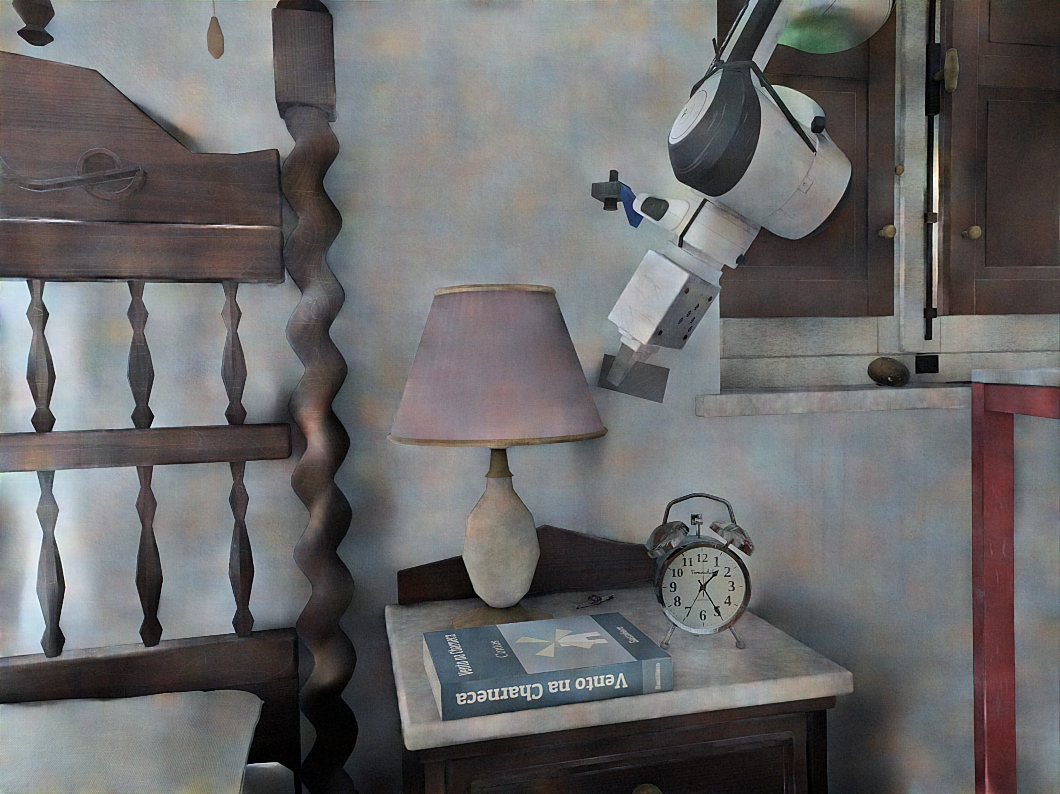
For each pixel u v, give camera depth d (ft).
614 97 3.437
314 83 2.862
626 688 2.258
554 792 2.269
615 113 3.441
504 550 2.707
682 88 3.508
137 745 2.137
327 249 2.954
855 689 3.824
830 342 4.538
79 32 2.955
